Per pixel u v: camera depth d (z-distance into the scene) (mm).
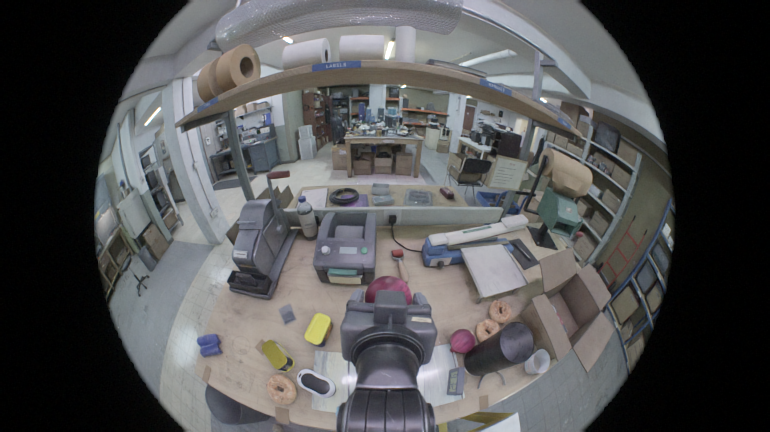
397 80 392
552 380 523
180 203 2660
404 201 1212
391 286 234
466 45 1615
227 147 3372
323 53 275
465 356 359
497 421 168
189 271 1254
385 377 85
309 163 4331
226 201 2700
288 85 330
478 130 7620
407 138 3075
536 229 851
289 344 378
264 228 547
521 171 684
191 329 730
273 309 461
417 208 801
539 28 439
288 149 4191
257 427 324
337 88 6193
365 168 3522
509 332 294
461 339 360
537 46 253
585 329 218
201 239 1755
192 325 769
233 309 418
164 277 988
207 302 1050
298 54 253
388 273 627
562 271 393
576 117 1256
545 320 275
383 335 123
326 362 353
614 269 913
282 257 629
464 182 2466
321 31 1376
